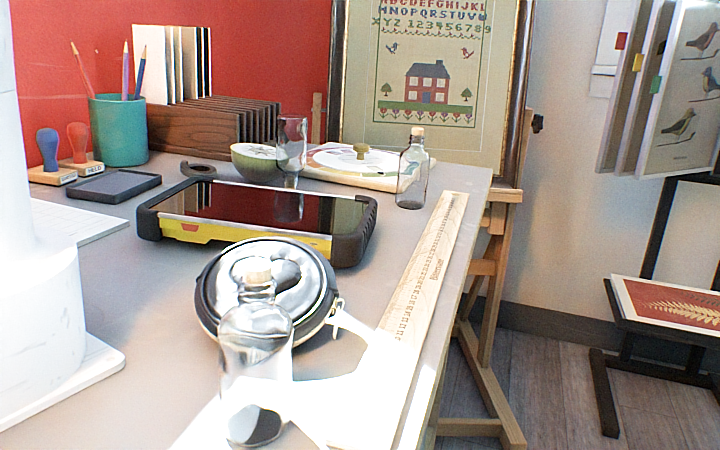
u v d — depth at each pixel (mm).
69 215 581
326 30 1781
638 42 1305
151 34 848
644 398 1672
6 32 284
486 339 1622
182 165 753
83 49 821
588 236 1824
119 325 401
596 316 1896
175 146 879
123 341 383
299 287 394
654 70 1310
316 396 341
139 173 730
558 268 1885
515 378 1723
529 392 1660
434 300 461
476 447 1427
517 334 1974
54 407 316
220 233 517
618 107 1347
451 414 1541
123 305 428
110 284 459
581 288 1882
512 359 1821
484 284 1982
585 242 1832
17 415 301
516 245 1904
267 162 724
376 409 326
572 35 1661
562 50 1682
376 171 800
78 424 305
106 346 366
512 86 1369
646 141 1319
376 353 381
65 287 320
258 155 733
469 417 1535
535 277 1918
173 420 313
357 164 831
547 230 1858
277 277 395
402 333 408
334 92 1342
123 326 400
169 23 1006
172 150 879
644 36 1308
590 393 1677
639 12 1274
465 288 2008
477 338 1930
